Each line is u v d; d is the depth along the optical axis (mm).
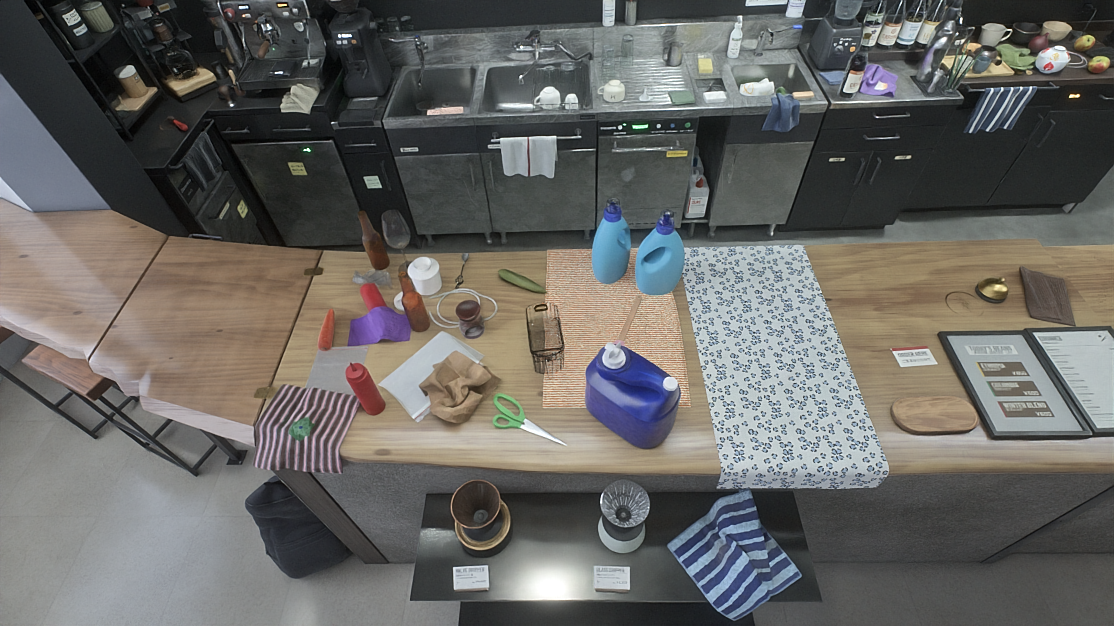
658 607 2036
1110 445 1357
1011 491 1587
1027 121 2771
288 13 2521
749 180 2892
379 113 2704
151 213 2383
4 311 1846
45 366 1983
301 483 1607
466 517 1459
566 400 1515
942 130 2673
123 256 1989
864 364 1542
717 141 2884
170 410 1580
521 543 1548
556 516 1590
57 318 1813
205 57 2993
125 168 2248
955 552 1996
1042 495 1606
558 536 1555
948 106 2579
